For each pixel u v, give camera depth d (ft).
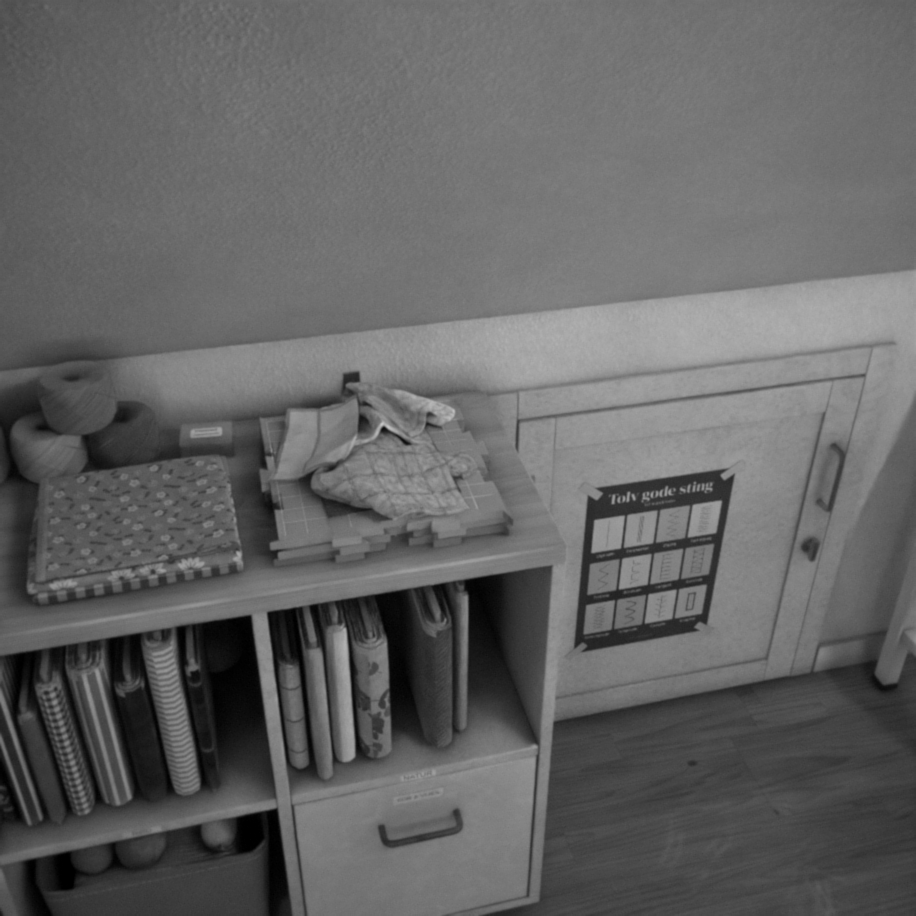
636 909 5.751
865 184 4.425
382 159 3.510
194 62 2.850
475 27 2.926
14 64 2.728
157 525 4.157
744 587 6.581
